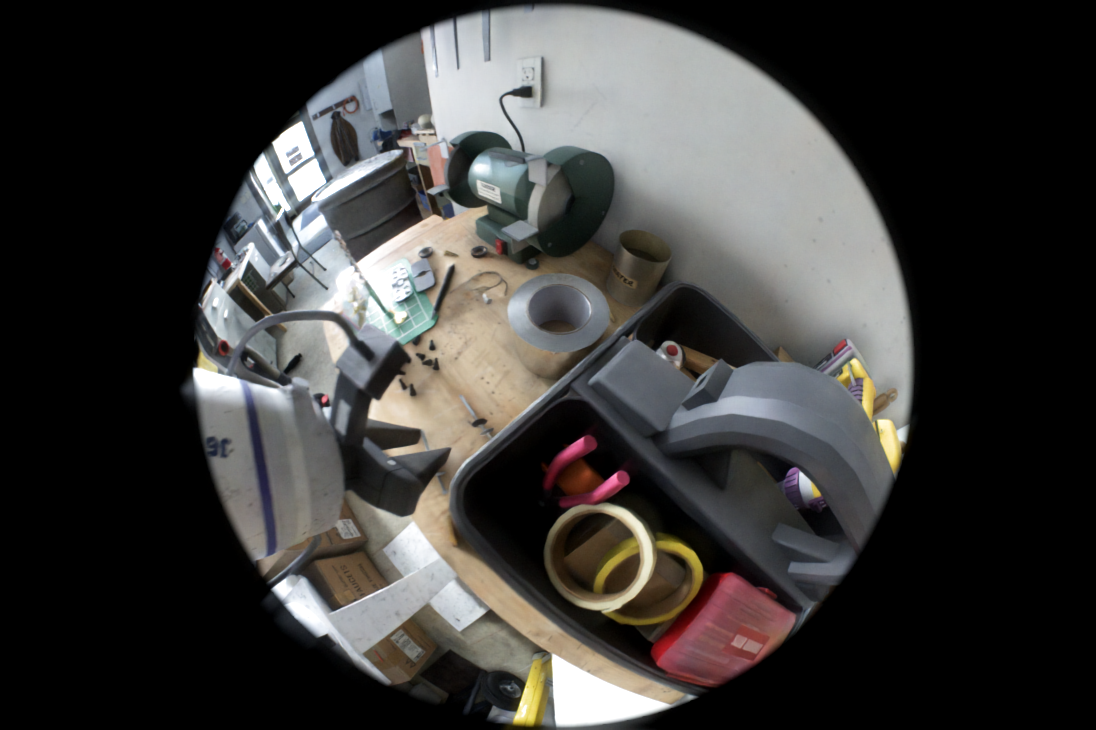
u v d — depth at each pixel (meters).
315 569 0.426
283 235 0.931
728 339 0.255
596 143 0.312
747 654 0.066
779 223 0.200
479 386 0.332
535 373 0.338
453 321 0.381
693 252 0.342
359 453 0.139
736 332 0.241
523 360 0.330
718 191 0.240
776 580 0.107
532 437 0.204
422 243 0.483
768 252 0.240
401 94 1.025
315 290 1.559
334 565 0.523
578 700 0.193
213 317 0.469
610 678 0.141
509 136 0.409
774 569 0.113
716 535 0.153
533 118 0.337
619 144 0.289
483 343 0.363
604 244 0.477
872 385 0.121
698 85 0.137
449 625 0.652
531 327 0.285
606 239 0.463
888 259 0.081
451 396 0.324
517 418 0.182
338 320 0.103
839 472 0.050
